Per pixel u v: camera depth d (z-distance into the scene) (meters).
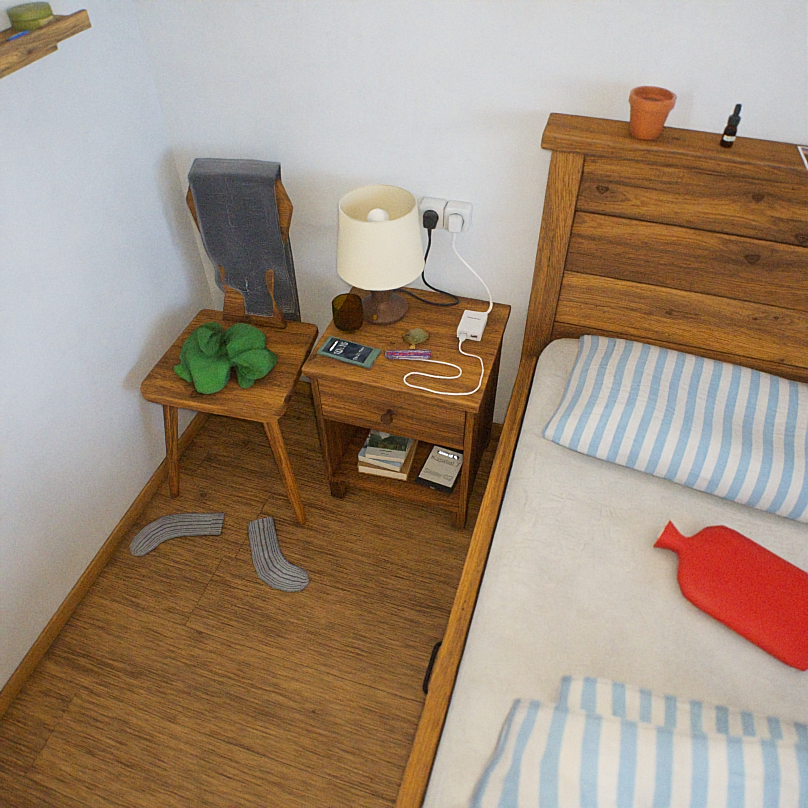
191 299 1.995
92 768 1.448
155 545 1.864
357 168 1.612
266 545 1.858
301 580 1.779
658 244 1.435
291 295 1.796
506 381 1.973
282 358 1.760
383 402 1.584
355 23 1.361
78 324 1.544
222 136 1.663
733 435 1.254
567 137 1.266
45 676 1.599
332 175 1.648
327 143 1.588
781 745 0.711
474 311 1.672
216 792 1.414
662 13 1.175
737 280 1.435
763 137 1.271
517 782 0.759
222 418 2.223
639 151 1.241
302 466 2.070
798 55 1.151
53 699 1.559
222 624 1.698
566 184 1.386
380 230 1.444
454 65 1.363
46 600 1.626
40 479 1.525
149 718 1.528
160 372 1.729
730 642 1.078
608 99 1.316
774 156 1.201
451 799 0.929
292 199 1.739
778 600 1.089
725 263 1.416
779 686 1.023
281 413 1.639
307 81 1.488
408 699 1.556
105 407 1.706
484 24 1.286
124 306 1.695
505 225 1.599
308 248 1.842
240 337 1.683
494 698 1.027
